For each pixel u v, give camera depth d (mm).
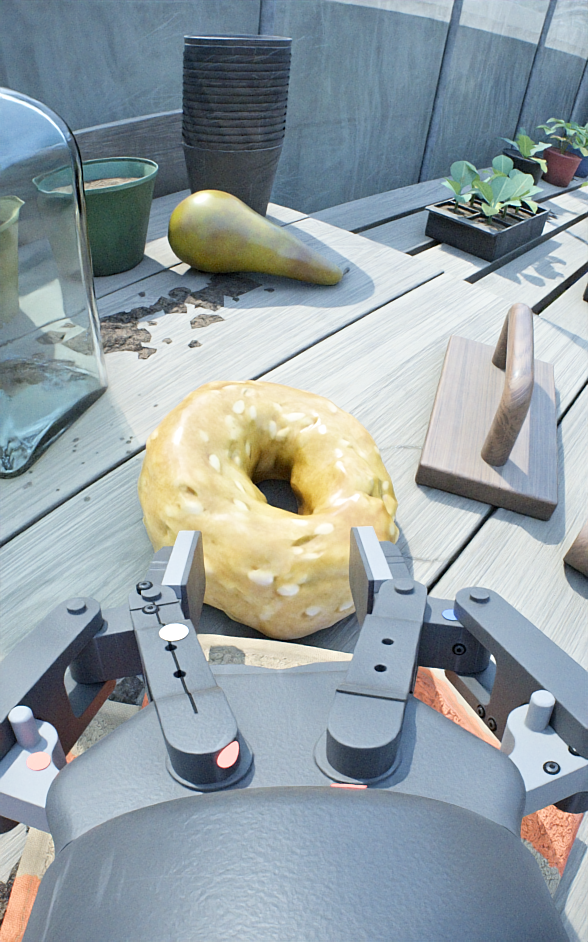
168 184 533
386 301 405
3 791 87
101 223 361
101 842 54
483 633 128
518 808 83
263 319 370
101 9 474
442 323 390
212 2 563
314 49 738
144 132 470
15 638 202
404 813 55
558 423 340
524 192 689
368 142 989
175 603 137
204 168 431
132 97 577
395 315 391
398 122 1019
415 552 250
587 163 1153
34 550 231
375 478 227
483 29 1030
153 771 89
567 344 394
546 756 98
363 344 360
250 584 198
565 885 155
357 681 104
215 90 374
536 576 246
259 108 392
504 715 121
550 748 100
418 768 90
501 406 252
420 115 1060
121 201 354
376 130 984
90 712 129
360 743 85
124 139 458
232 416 229
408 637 117
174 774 87
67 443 276
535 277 667
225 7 581
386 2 775
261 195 464
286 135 820
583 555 234
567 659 115
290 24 672
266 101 392
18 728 96
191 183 456
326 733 91
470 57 1061
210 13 572
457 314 402
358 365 343
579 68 1574
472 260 675
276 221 497
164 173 520
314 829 51
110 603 218
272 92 389
